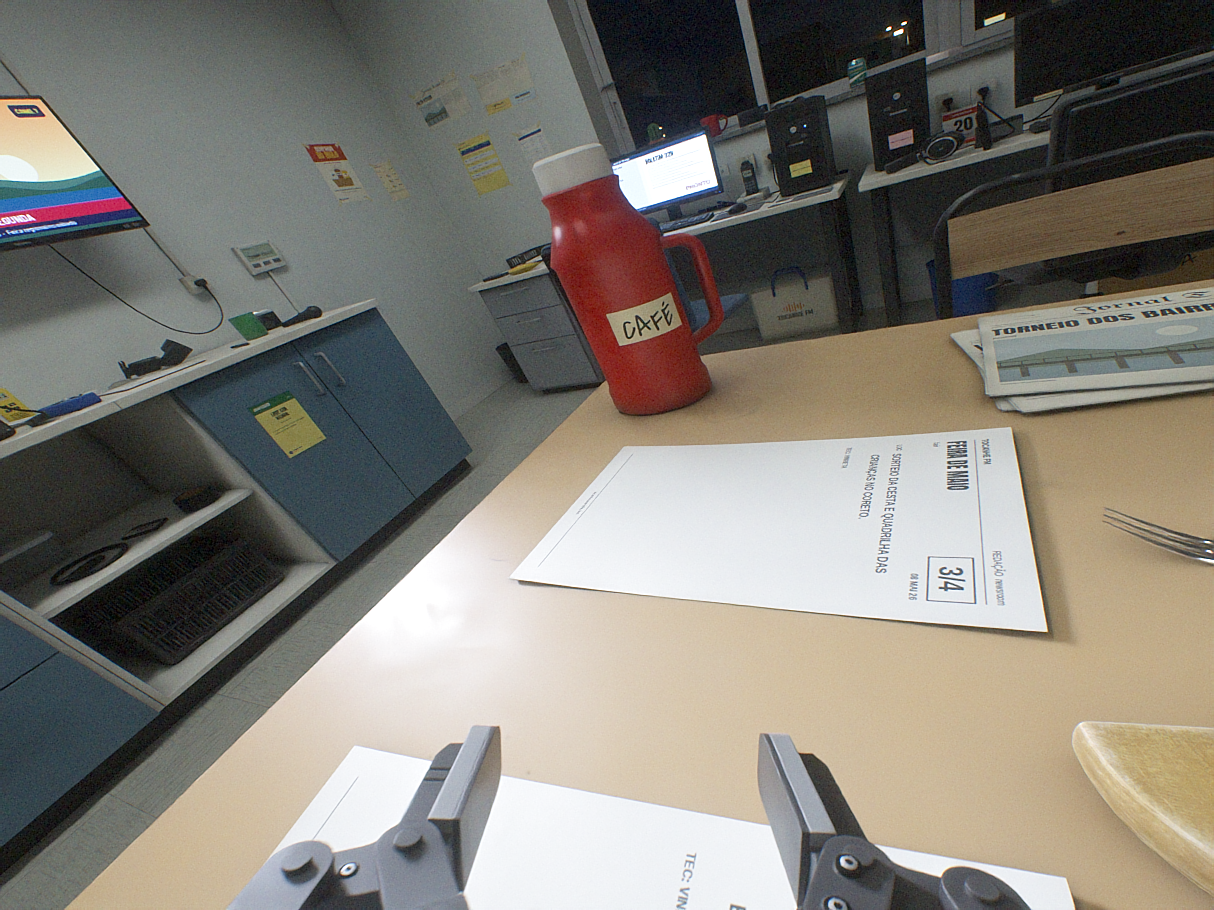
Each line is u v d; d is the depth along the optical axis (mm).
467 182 3090
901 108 1899
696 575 355
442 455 2251
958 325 590
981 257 948
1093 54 1817
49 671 1221
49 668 1221
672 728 264
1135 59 1794
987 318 562
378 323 2035
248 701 1463
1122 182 839
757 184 2375
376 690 347
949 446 397
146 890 269
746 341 2924
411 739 304
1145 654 231
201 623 1600
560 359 2849
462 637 369
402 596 434
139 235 1954
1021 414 411
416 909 96
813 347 656
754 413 543
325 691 360
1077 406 394
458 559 460
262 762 321
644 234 516
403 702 331
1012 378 444
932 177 2303
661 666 299
